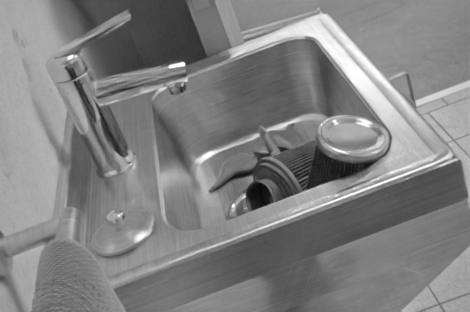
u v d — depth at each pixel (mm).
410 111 736
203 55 2120
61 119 891
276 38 1026
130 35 2039
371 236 674
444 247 693
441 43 2698
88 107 793
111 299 492
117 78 799
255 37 3291
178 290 667
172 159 940
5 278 541
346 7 3316
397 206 660
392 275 703
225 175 982
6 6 836
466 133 2154
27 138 725
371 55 2810
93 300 456
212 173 1015
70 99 788
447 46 2662
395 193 653
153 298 667
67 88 780
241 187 959
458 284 1660
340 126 723
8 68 751
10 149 662
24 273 582
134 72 802
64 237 487
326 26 1000
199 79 1024
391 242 681
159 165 831
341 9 3316
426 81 2496
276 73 1034
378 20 3071
